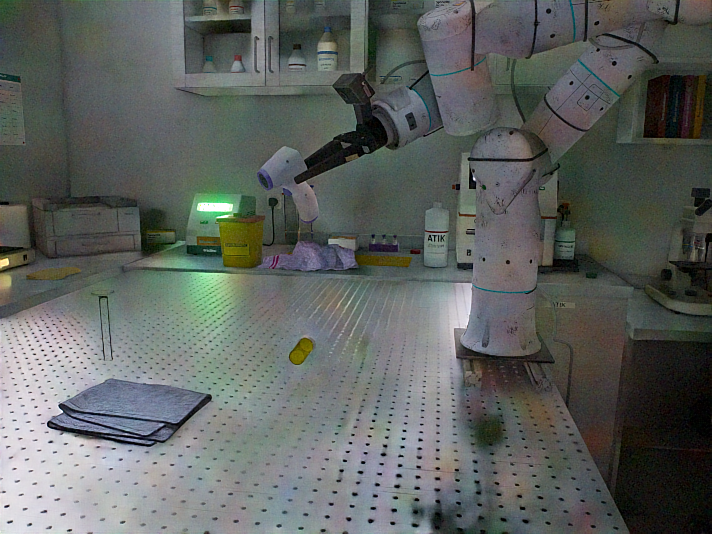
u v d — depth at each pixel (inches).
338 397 38.54
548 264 80.27
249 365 44.24
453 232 101.47
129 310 59.40
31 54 98.71
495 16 35.58
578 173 96.27
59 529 24.24
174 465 29.69
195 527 24.68
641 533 78.87
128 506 26.05
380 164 101.18
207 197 93.98
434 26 36.00
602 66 38.88
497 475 29.09
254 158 104.51
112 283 71.82
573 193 97.02
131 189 109.43
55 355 45.70
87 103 107.51
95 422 33.32
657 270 97.22
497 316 42.93
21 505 25.84
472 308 44.86
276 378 41.71
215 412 36.01
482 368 44.10
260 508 26.15
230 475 28.86
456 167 99.24
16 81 95.47
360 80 38.55
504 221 41.53
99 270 80.22
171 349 47.62
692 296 83.51
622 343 76.09
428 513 25.91
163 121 105.85
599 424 78.69
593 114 40.64
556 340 44.93
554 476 29.02
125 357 45.55
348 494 27.36
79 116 108.26
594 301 75.62
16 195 97.04
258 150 104.11
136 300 63.54
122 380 38.85
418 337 51.60
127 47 104.22
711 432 64.17
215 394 38.74
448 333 52.89
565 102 40.60
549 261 80.16
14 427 33.38
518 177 40.01
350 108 100.13
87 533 24.10
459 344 45.27
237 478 28.60
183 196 108.05
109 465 29.53
